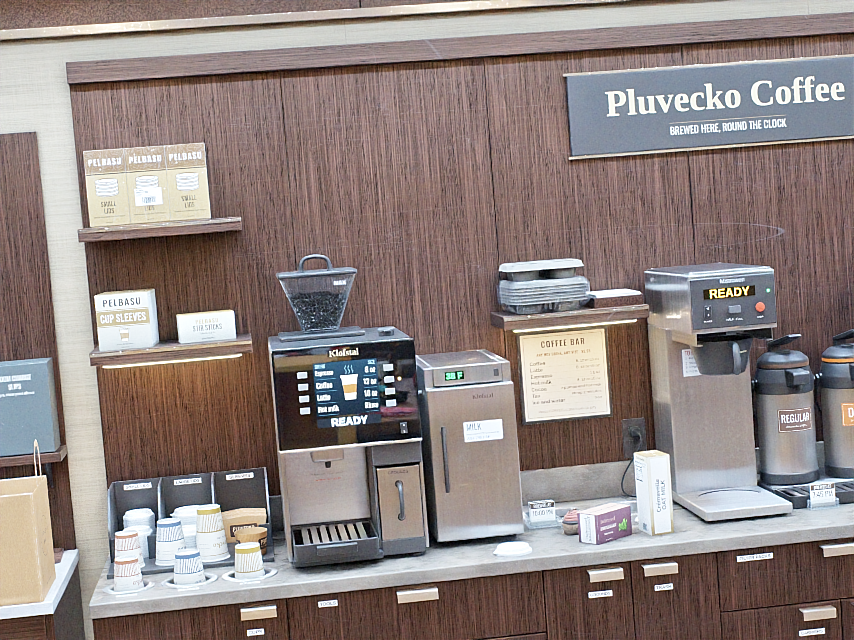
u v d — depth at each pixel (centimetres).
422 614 374.2
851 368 419.6
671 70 437.1
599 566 379.2
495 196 434.7
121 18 418.5
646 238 441.1
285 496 380.8
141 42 421.7
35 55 418.3
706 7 441.4
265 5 423.2
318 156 427.7
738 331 421.3
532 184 435.9
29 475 423.8
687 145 439.1
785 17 439.2
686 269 414.9
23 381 409.2
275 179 426.5
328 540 378.4
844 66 443.6
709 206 442.9
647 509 389.2
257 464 430.9
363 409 378.3
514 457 392.0
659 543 379.2
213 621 367.8
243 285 427.2
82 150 419.4
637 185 439.8
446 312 435.0
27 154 418.3
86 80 415.4
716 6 441.7
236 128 424.3
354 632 372.3
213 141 423.7
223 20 421.2
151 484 423.4
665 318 417.6
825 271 448.6
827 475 430.1
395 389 379.1
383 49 425.1
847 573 387.6
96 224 400.1
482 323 436.5
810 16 440.1
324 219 429.0
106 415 424.7
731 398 422.2
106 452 425.3
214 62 419.5
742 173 443.5
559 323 416.4
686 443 421.4
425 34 431.5
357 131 428.6
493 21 433.8
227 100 423.5
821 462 449.8
